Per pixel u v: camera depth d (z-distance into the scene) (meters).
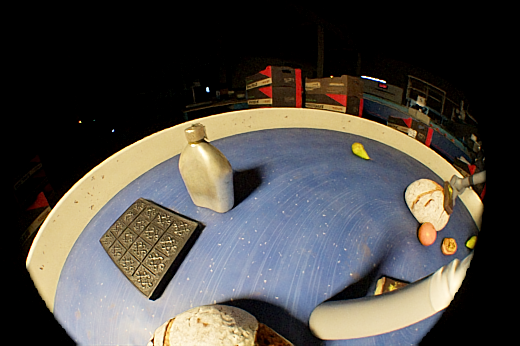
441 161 0.340
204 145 0.246
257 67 6.137
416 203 0.225
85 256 0.183
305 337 0.114
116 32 2.233
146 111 4.836
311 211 0.317
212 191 0.285
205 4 2.660
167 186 0.418
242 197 0.369
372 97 2.035
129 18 1.842
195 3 2.632
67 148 2.464
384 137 0.685
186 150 0.253
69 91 1.427
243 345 0.074
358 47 5.749
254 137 0.713
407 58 3.976
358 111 0.899
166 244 0.238
